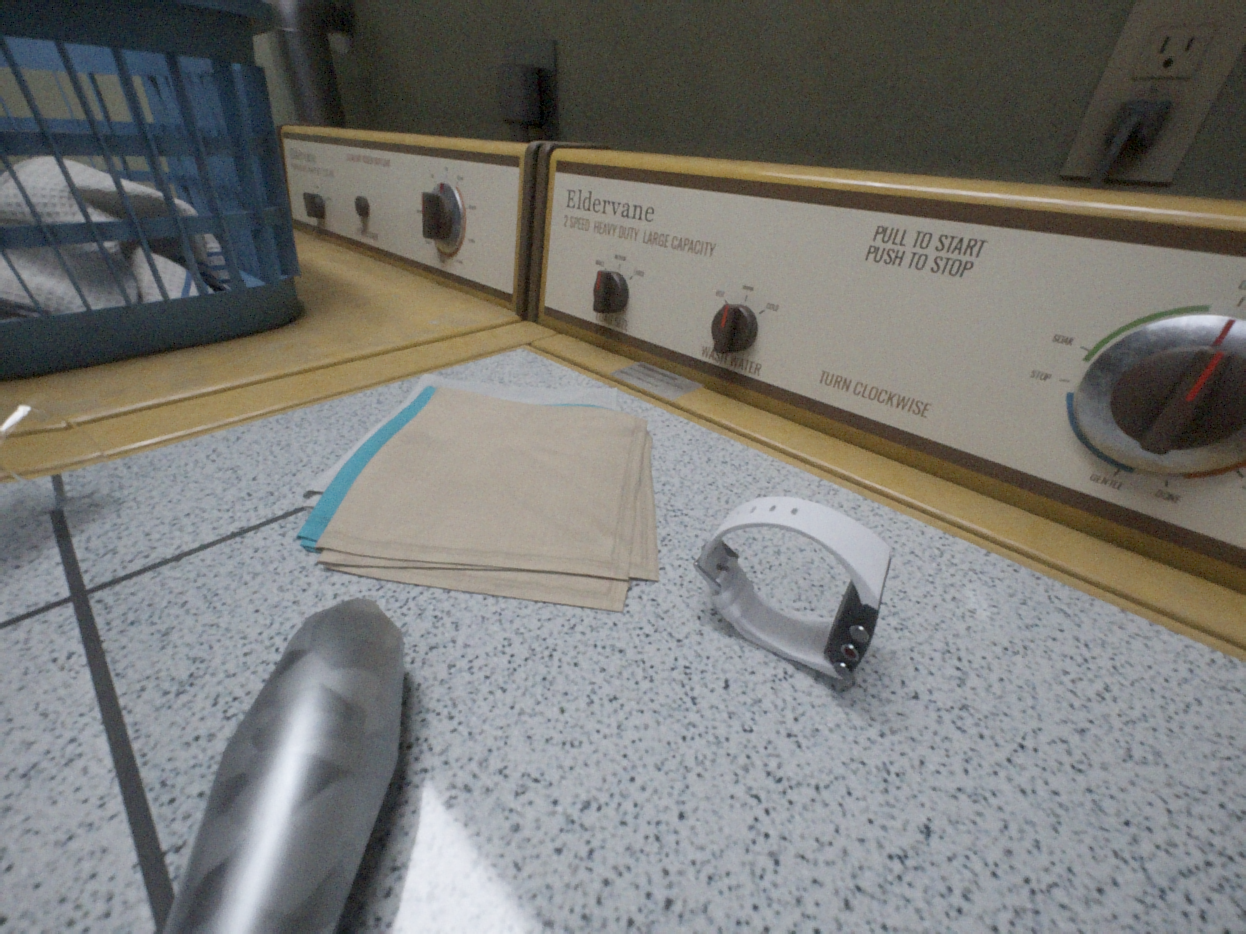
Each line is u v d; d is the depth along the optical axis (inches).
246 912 4.24
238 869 4.40
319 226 35.51
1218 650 8.97
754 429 15.21
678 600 9.21
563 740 7.00
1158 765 7.09
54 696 7.19
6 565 9.18
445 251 25.94
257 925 4.23
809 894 5.69
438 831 6.04
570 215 20.03
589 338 20.96
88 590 8.79
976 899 5.72
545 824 6.15
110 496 10.93
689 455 13.42
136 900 5.39
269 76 43.85
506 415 13.34
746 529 10.97
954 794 6.65
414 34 34.98
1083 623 9.19
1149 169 15.12
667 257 17.57
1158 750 7.27
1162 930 5.57
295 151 35.19
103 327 16.45
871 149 19.75
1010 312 11.84
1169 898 5.81
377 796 5.53
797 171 14.35
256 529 10.27
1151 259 10.19
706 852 5.98
